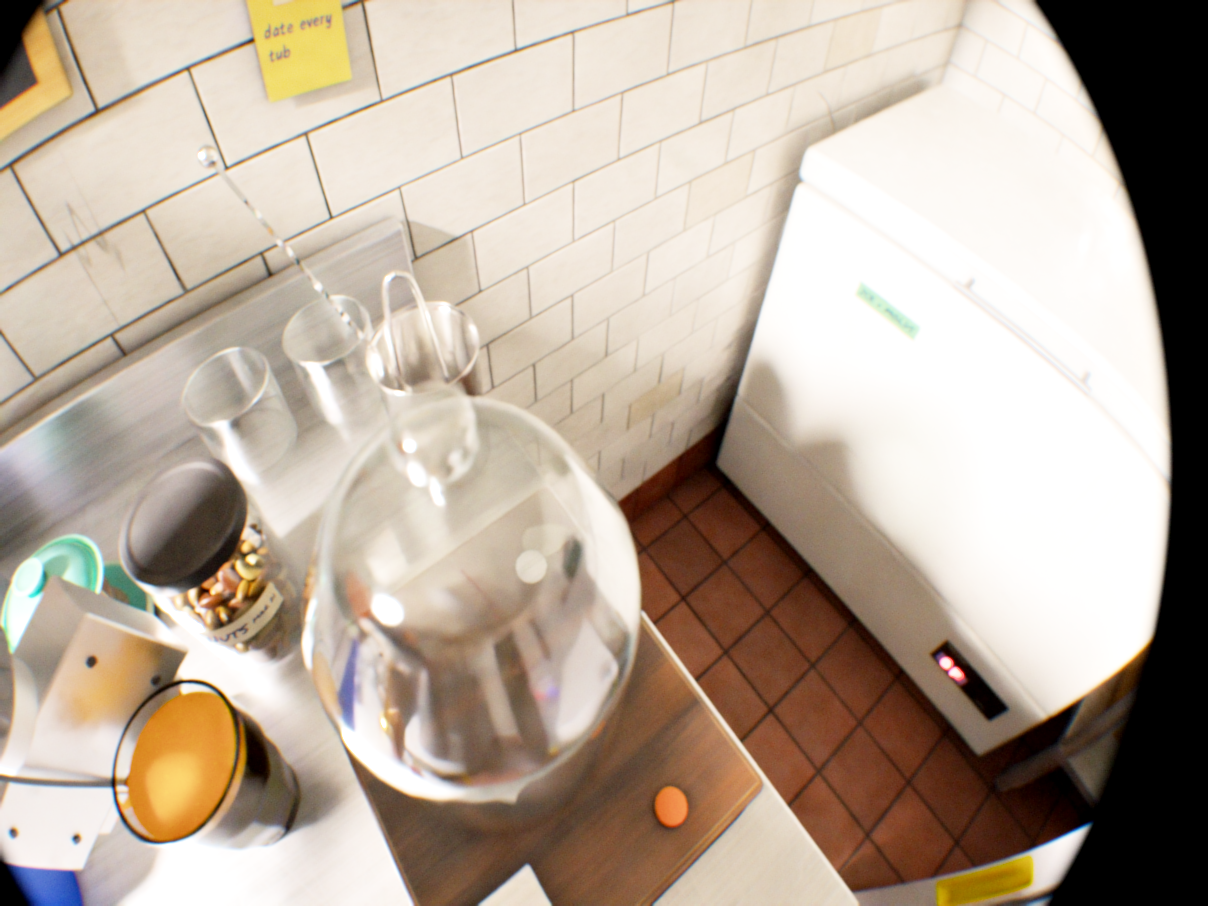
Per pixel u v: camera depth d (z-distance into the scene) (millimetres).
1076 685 832
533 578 416
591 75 627
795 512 1343
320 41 439
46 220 391
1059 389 709
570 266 795
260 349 555
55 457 478
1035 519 815
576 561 423
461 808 338
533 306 797
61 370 462
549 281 787
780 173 974
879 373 980
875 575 1191
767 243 1091
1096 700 957
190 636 450
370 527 500
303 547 492
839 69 895
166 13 365
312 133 488
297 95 460
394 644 395
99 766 289
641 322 987
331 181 524
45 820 260
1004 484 844
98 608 281
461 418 457
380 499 515
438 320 483
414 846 327
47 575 391
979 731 1080
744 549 1473
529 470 525
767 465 1362
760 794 372
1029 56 949
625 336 982
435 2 481
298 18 419
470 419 467
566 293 823
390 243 576
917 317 870
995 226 786
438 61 516
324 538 496
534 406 940
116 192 415
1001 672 979
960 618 1034
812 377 1124
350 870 358
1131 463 640
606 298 887
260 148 467
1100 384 647
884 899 751
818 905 333
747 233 1027
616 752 351
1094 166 925
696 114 764
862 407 1045
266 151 475
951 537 977
